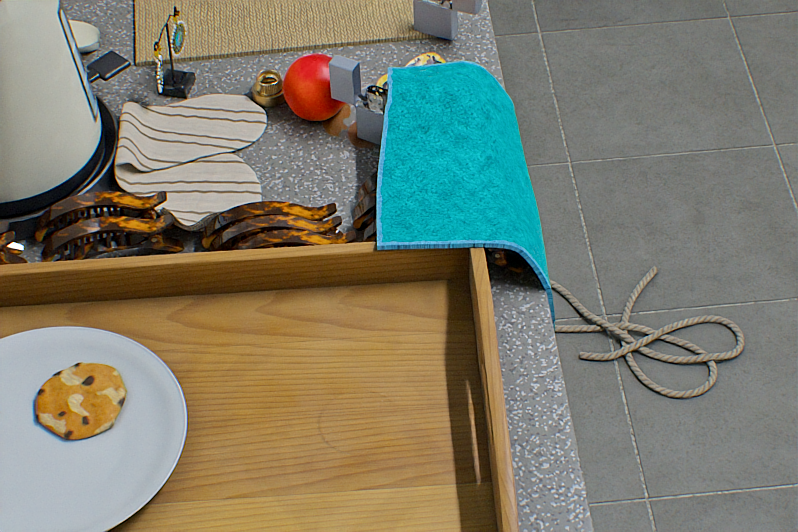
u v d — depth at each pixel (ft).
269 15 5.234
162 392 4.137
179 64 5.105
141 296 4.414
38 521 3.914
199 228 4.550
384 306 4.382
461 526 3.913
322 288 4.430
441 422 4.121
